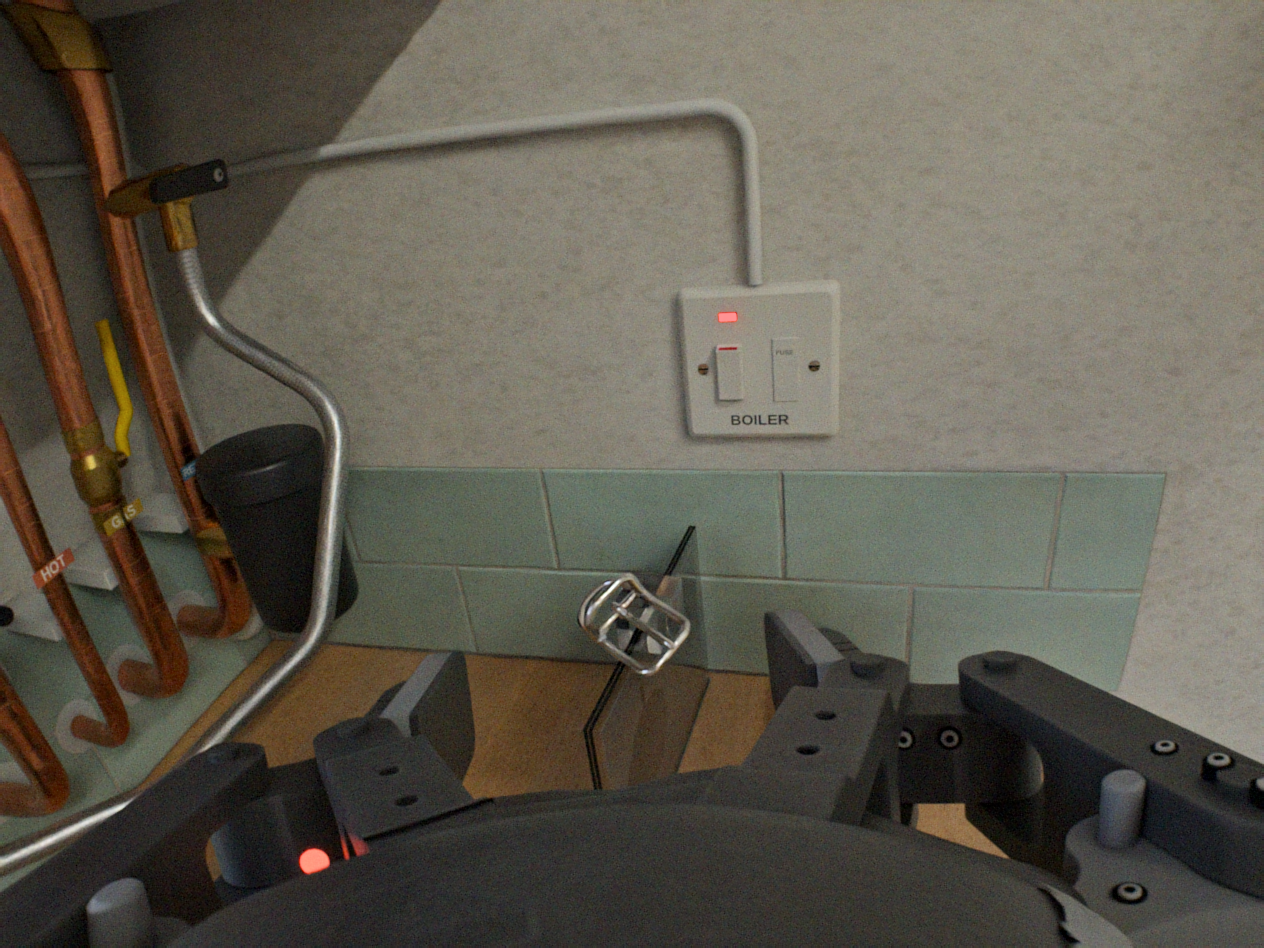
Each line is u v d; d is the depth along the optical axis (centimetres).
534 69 38.4
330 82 40.8
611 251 41.6
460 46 38.6
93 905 6.8
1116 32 31.4
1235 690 44.7
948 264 38.2
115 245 38.6
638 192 40.0
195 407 53.0
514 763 47.0
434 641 57.1
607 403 45.7
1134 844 7.2
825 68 35.5
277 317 48.2
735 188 38.8
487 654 57.2
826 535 45.9
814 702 9.4
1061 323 38.1
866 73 35.2
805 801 6.7
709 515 47.1
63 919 6.6
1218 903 6.1
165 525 46.1
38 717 38.8
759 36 35.5
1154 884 6.5
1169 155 33.2
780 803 6.7
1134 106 32.7
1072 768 8.7
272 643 60.7
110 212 37.8
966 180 36.3
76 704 41.5
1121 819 7.2
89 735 40.3
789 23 35.0
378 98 40.7
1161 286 36.1
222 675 55.2
